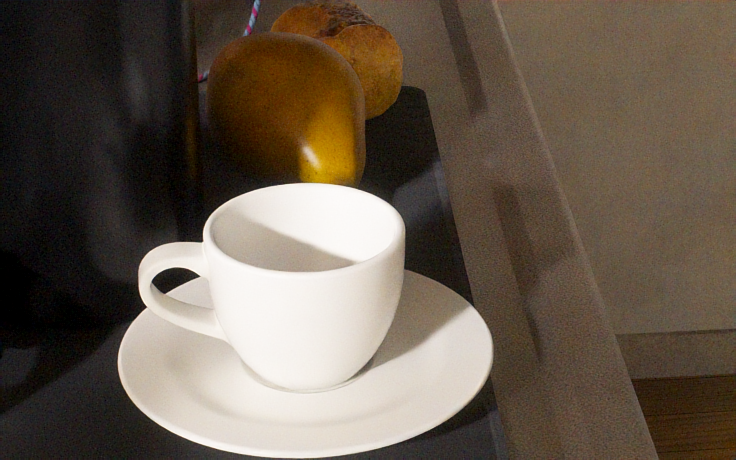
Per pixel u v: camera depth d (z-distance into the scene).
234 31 0.883
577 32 1.978
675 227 2.115
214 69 0.714
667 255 2.131
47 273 0.609
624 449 0.572
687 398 2.161
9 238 0.604
